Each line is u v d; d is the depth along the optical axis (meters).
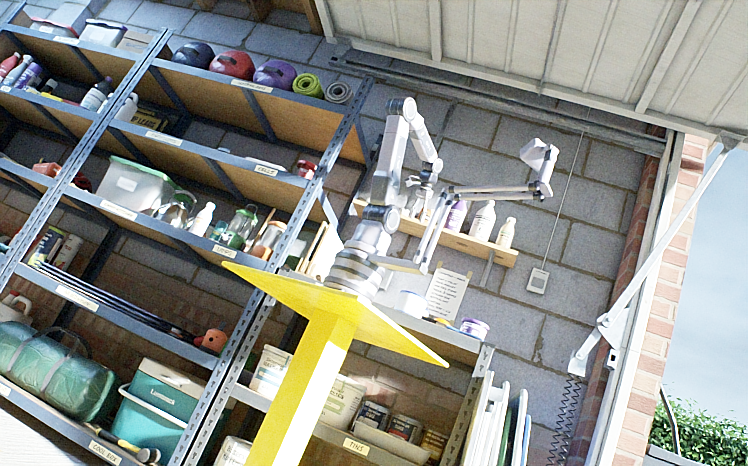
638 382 1.794
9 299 2.260
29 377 1.799
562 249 2.201
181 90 2.529
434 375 2.056
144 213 2.141
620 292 1.950
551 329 2.071
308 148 2.556
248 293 2.295
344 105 2.121
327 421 1.641
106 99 2.406
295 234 1.893
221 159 2.050
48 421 1.701
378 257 1.511
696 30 1.673
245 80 2.204
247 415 2.073
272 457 1.344
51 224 2.583
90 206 2.295
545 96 2.525
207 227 2.152
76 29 3.097
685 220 2.012
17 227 2.605
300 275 1.809
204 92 2.450
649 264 1.836
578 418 1.922
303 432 1.413
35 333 1.905
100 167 2.690
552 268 2.173
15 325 1.930
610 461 1.642
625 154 2.345
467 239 2.102
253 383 1.730
